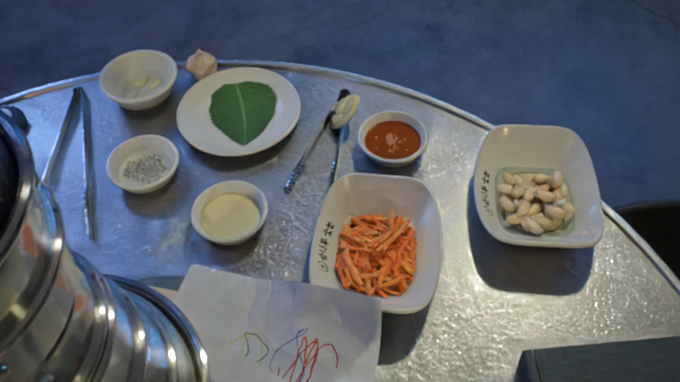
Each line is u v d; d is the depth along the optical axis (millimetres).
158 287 675
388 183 708
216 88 852
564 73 1889
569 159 744
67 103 858
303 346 618
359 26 2048
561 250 697
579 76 1880
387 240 669
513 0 2106
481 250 700
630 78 1868
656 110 1788
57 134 824
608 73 1884
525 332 640
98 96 864
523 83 1869
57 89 875
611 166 1672
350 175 710
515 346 632
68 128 830
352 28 2043
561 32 2001
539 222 694
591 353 594
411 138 783
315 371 609
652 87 1843
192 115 822
